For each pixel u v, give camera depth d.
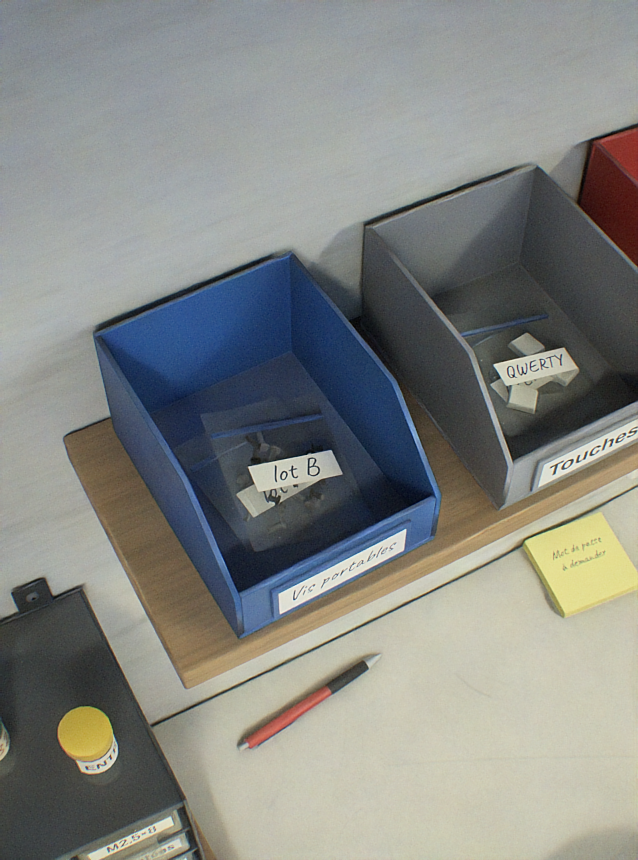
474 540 0.552
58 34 0.414
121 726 0.635
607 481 0.582
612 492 1.010
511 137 0.588
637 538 0.987
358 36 0.488
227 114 0.485
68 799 0.608
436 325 0.537
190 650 0.511
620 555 0.966
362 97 0.516
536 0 0.522
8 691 0.646
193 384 0.588
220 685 0.899
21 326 0.516
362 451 0.572
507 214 0.614
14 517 0.615
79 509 0.639
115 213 0.495
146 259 0.525
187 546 0.531
